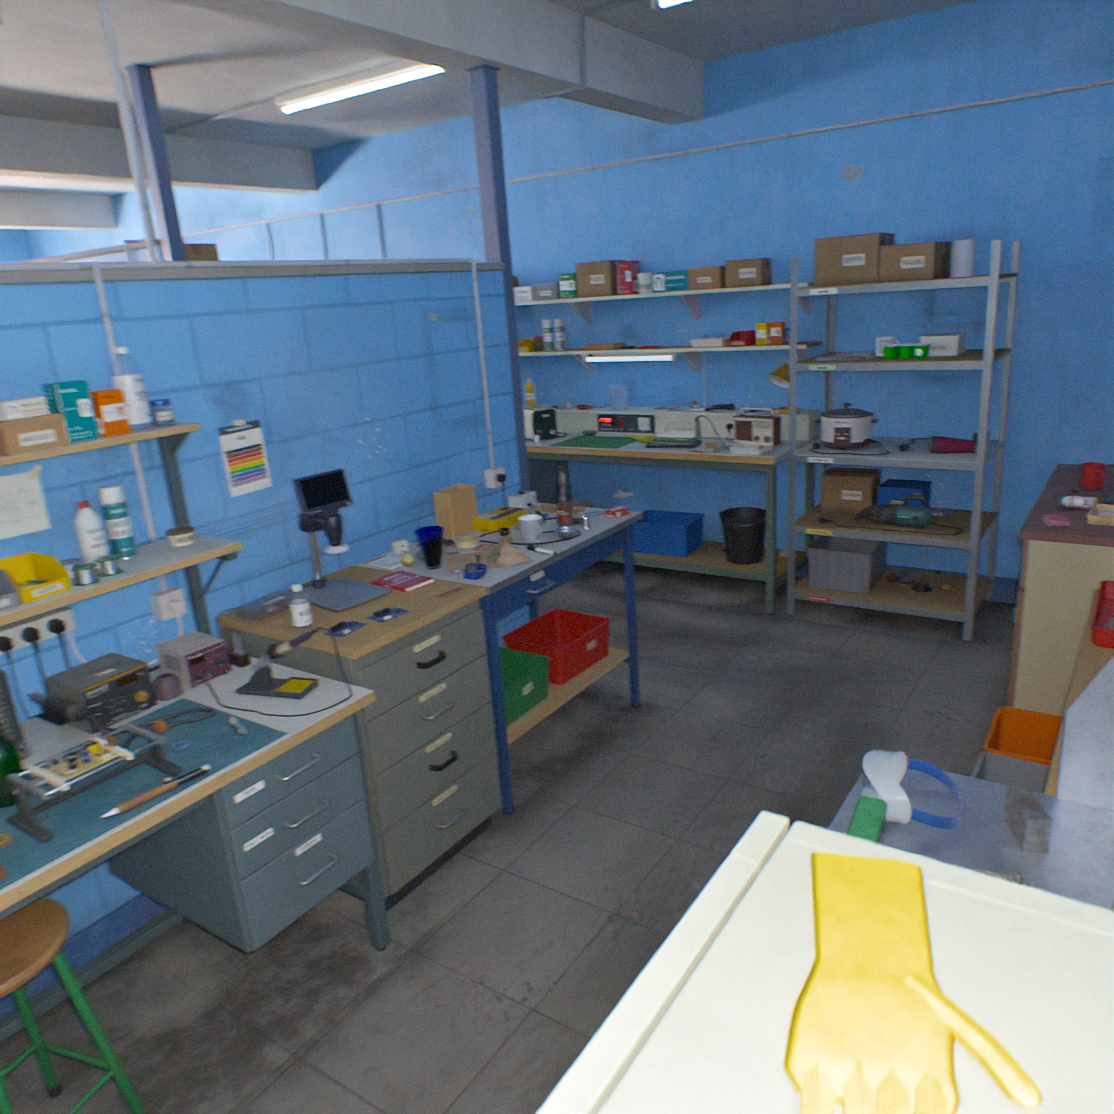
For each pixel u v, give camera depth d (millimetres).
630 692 3692
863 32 4193
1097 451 4130
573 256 5419
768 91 4509
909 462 4052
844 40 4248
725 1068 511
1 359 2046
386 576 2811
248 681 2307
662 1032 539
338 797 2141
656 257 5112
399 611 2508
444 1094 1955
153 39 3640
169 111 4902
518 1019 2144
